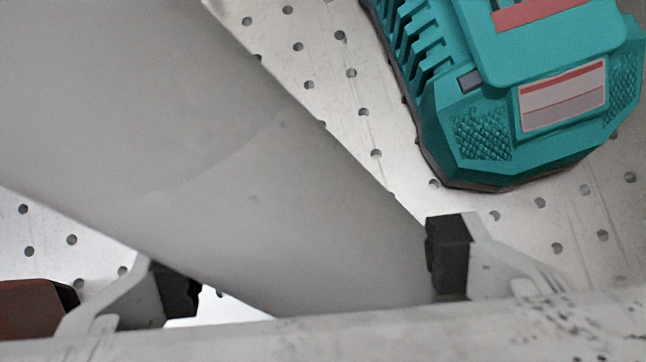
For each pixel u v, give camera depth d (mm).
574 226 281
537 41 215
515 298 111
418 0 242
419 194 290
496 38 215
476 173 252
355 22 315
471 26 216
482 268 141
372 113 302
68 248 297
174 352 103
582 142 243
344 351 101
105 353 104
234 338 105
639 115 291
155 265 143
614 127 246
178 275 143
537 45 215
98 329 121
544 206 286
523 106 222
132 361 102
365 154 297
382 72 307
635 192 282
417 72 252
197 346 104
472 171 250
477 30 216
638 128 290
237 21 321
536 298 110
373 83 306
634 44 231
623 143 289
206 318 283
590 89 223
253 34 318
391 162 295
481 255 139
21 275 295
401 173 293
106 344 107
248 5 323
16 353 106
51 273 294
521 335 101
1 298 226
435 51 244
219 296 291
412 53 249
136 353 104
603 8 216
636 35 230
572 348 97
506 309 107
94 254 295
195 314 150
